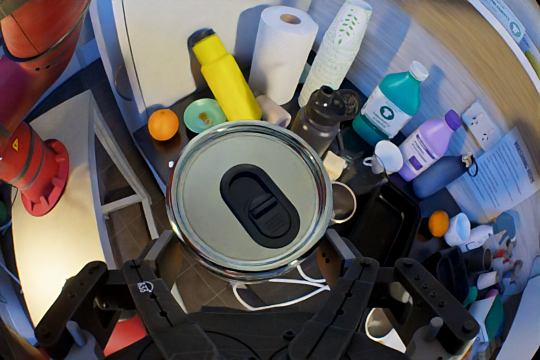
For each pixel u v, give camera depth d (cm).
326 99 35.8
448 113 43.6
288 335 5.8
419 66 43.1
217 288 126.4
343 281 7.6
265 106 58.9
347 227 55.4
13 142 25.5
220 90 51.4
